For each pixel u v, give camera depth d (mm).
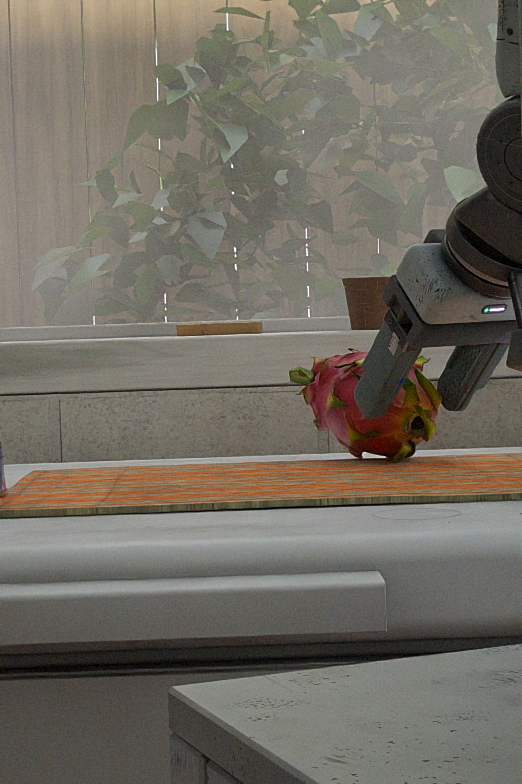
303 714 510
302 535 793
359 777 439
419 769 445
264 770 470
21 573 779
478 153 942
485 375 1084
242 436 1336
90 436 1334
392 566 781
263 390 1335
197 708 527
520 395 1338
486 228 964
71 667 799
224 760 503
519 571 782
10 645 747
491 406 1338
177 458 1336
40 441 1334
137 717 787
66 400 1333
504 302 1009
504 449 1233
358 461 1120
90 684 786
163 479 1040
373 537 789
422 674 561
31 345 1331
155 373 1334
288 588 747
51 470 1134
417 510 876
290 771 451
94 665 802
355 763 453
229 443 1336
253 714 513
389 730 487
